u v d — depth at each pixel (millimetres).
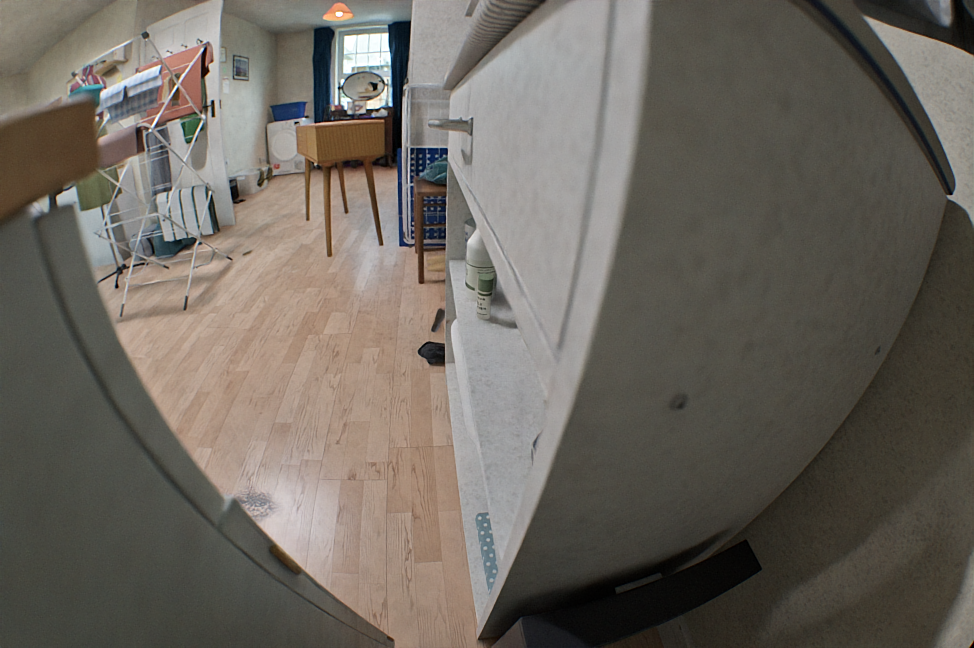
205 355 1094
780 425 169
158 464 81
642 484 162
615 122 75
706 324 104
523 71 147
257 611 109
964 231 84
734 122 67
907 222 97
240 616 94
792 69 58
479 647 469
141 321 1223
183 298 1432
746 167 75
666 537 243
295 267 1777
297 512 674
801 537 258
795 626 205
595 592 335
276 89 4234
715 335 108
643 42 57
